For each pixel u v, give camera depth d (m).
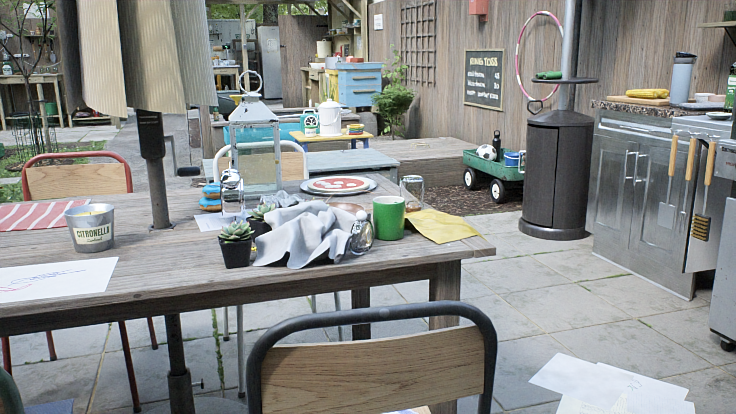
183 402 1.692
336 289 1.350
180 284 1.189
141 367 2.307
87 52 1.332
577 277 3.125
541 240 3.729
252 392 0.838
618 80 3.904
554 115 3.645
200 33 1.423
